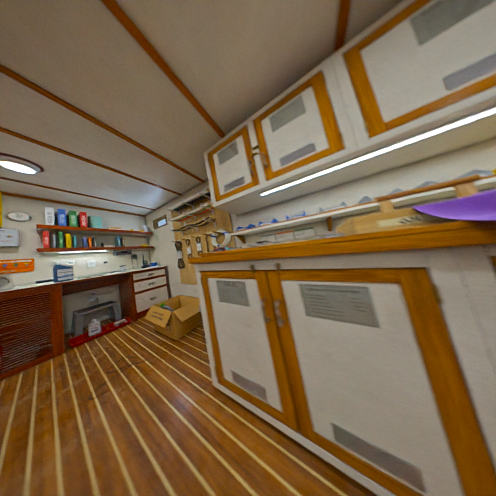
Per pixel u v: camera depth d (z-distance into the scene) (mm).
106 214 1760
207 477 370
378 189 655
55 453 454
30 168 904
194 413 524
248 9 419
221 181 832
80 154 880
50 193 1277
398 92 415
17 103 584
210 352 591
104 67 507
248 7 416
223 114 728
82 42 446
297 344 388
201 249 1380
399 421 278
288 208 897
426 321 252
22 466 431
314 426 368
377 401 296
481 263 219
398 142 447
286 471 365
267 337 440
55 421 551
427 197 511
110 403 598
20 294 906
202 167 1147
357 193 699
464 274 228
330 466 365
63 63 486
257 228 852
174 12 410
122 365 815
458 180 324
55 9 385
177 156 992
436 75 375
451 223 216
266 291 434
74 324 1307
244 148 733
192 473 380
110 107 638
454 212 246
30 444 485
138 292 1491
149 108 660
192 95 622
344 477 346
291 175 595
